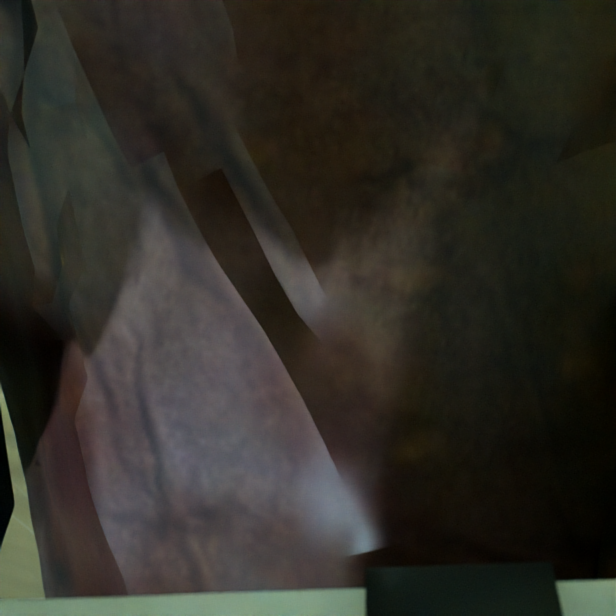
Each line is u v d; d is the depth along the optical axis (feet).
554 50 0.465
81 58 0.437
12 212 0.473
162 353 0.454
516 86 0.460
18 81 0.455
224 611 0.310
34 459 0.535
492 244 0.456
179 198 0.441
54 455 0.507
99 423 0.469
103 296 0.457
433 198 0.447
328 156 0.438
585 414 0.477
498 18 0.453
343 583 0.451
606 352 0.486
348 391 0.444
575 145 0.476
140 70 0.437
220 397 0.451
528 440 0.463
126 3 0.432
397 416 0.446
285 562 0.453
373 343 0.443
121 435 0.467
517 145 0.461
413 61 0.441
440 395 0.449
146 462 0.465
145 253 0.449
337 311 0.441
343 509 0.446
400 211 0.443
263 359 0.444
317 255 0.439
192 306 0.449
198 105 0.436
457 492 0.451
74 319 0.466
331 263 0.440
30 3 0.442
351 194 0.440
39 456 0.528
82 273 0.459
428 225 0.446
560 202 0.472
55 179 0.457
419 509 0.448
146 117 0.439
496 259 0.457
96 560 0.491
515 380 0.460
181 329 0.451
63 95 0.448
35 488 0.538
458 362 0.451
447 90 0.446
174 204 0.443
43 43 0.443
